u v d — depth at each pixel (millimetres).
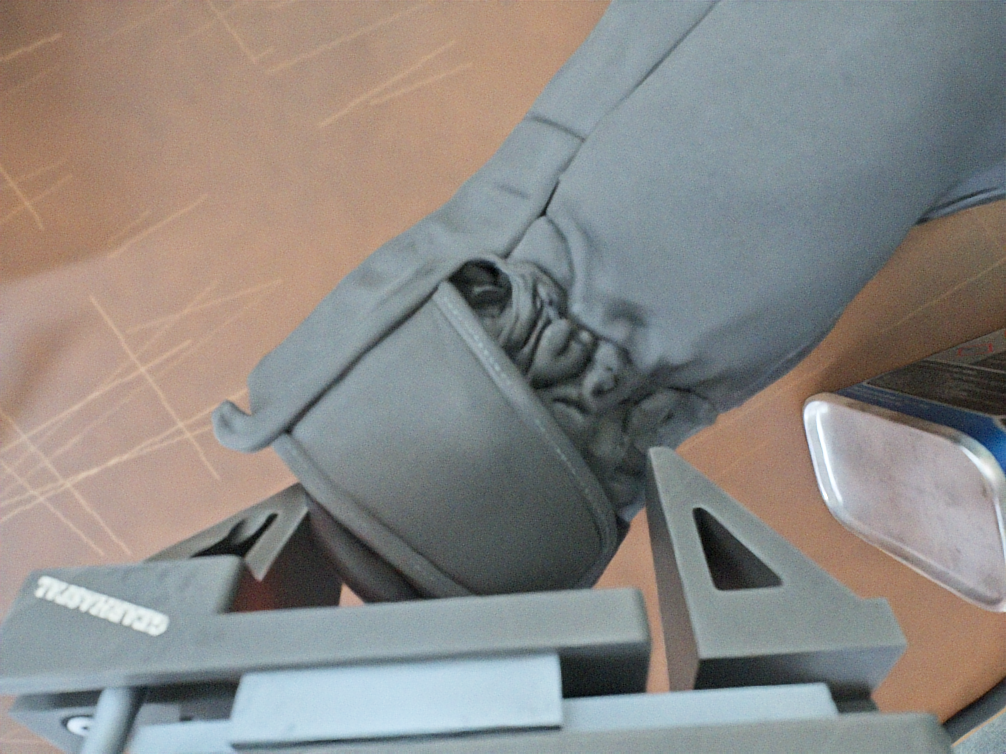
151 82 173
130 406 185
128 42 171
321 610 87
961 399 174
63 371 180
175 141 176
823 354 216
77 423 183
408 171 187
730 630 106
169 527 192
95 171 174
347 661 83
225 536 114
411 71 183
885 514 197
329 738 78
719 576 131
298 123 180
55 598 92
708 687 111
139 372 184
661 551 132
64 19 168
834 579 111
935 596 238
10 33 166
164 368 184
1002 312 224
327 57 179
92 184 174
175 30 172
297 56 177
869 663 107
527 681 81
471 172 189
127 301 180
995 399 168
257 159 180
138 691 87
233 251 183
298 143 181
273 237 184
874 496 199
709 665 105
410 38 181
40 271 176
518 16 185
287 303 187
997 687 246
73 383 181
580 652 83
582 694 92
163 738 85
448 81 185
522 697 79
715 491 128
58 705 91
